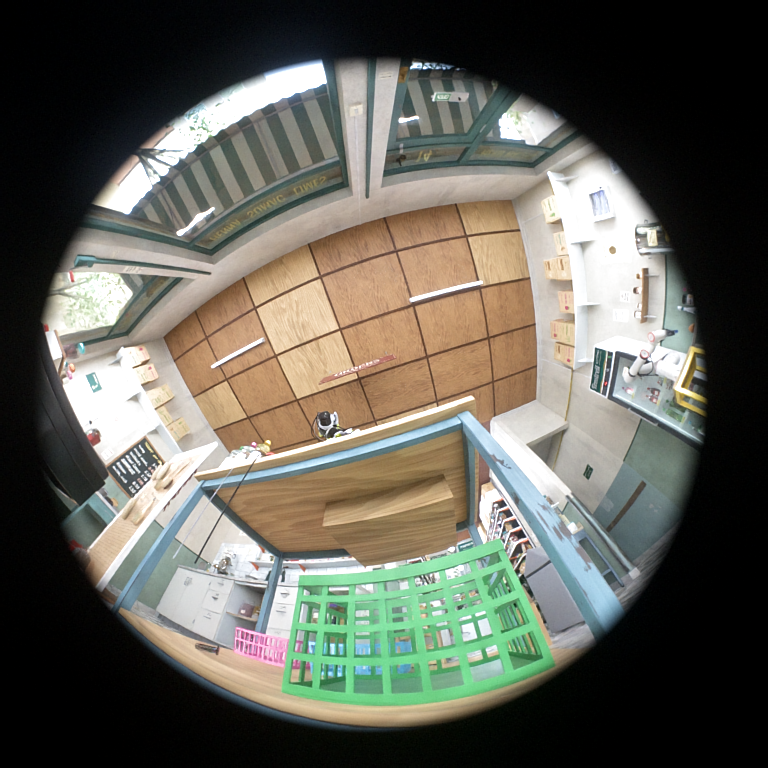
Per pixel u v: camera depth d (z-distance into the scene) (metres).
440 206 2.195
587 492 2.298
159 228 0.947
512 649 0.176
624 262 0.989
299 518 0.764
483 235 2.353
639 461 1.288
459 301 2.800
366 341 3.041
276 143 1.356
